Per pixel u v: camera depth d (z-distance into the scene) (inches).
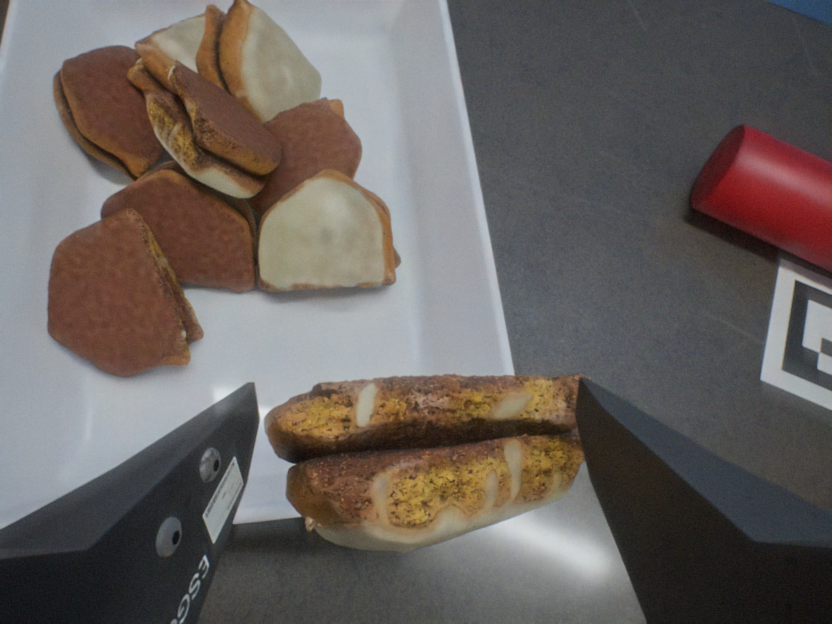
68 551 2.64
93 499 3.19
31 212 10.53
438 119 12.01
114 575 2.98
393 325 11.85
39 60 11.39
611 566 10.84
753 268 13.68
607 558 10.89
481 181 13.80
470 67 15.12
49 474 9.69
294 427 4.05
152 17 13.61
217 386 11.01
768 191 12.31
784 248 13.28
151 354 10.20
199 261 11.02
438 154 11.90
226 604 9.96
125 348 10.13
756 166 12.25
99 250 9.55
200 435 3.93
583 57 15.68
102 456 10.28
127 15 13.50
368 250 10.76
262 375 11.18
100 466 10.12
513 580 10.58
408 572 10.45
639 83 15.53
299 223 10.37
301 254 10.54
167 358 10.36
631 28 16.30
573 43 15.84
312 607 10.08
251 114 11.56
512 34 15.72
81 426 10.44
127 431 10.54
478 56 15.29
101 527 2.94
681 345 12.72
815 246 12.66
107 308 9.88
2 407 9.16
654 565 3.69
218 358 11.22
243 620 9.90
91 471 10.02
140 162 11.62
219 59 11.15
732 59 16.27
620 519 4.12
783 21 17.13
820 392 12.64
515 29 15.81
